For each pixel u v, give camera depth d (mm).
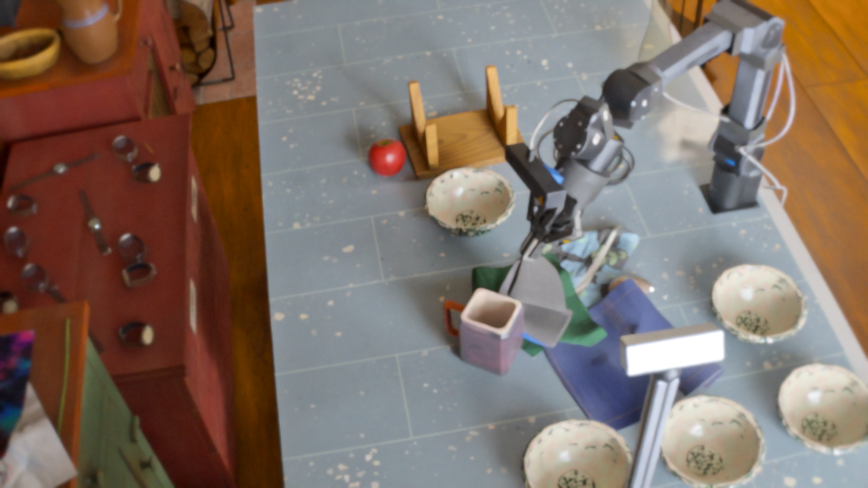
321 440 1390
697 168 1745
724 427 1343
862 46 3345
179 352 1795
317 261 1633
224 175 3015
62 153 2221
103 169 2171
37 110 2267
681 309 1522
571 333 1480
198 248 2244
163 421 1940
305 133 1867
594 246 1605
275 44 2083
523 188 1730
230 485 2177
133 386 1834
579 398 1414
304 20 2142
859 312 2510
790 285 1470
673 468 1259
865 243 2682
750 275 1506
